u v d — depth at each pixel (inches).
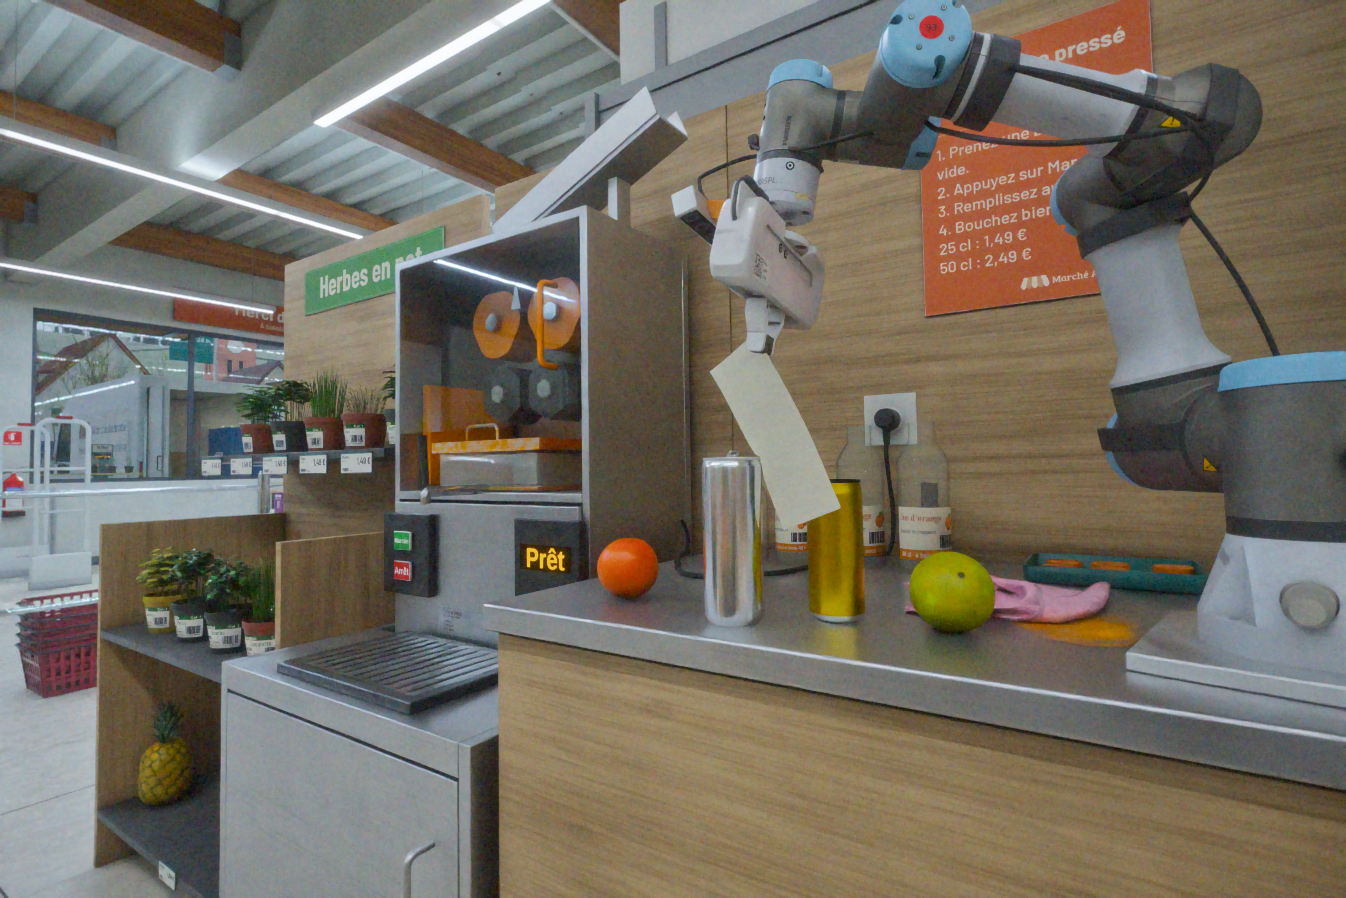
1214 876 15.34
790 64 24.19
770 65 50.47
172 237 289.23
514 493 43.10
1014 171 38.02
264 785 38.85
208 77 168.40
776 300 24.14
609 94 59.10
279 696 38.11
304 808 36.30
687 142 51.01
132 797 70.24
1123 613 25.03
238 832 40.52
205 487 134.68
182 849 60.45
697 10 55.11
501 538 43.11
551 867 26.99
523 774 28.01
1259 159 32.18
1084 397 36.01
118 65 180.64
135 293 313.71
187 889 55.26
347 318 77.27
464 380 55.54
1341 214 30.52
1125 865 16.28
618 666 25.29
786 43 49.76
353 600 52.29
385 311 73.01
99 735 68.15
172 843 61.46
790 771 21.26
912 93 20.22
